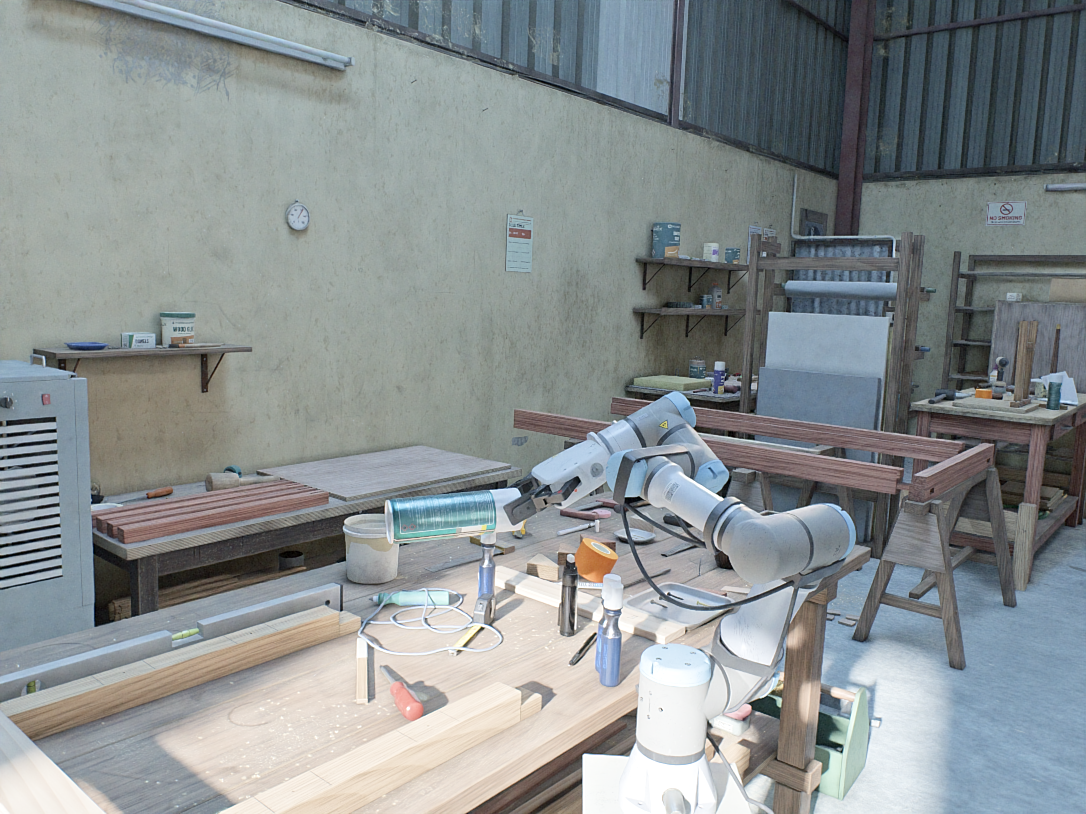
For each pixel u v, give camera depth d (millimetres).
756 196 6653
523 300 4694
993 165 7278
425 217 4086
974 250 7336
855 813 2258
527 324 4743
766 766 2119
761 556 974
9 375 2269
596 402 5326
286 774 1042
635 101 5490
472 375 4454
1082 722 2797
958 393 4842
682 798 1053
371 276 3879
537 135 4631
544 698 1265
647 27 5467
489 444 4614
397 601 1599
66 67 2812
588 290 5135
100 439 3036
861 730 2401
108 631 1440
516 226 4577
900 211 7707
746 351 4925
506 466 3769
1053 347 5105
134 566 2566
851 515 4322
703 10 5993
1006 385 5610
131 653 1270
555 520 2252
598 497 2523
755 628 1107
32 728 1088
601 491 4244
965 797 2347
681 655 1098
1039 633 3561
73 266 2901
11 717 1067
